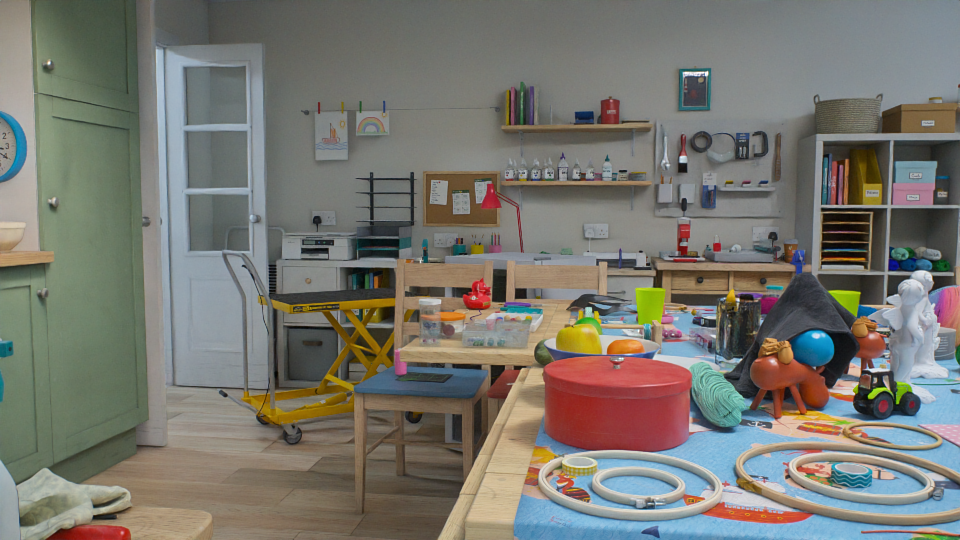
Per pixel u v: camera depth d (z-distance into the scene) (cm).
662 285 414.0
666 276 413.1
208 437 359.9
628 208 464.7
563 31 462.1
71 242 283.3
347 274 466.7
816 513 78.1
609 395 97.0
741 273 409.6
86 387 292.9
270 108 492.9
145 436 344.5
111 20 304.2
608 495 82.0
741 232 456.1
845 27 438.6
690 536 73.9
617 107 442.6
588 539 75.4
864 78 439.3
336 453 337.5
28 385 262.5
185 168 450.5
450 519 85.0
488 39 469.0
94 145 295.4
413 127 480.2
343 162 488.6
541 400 125.6
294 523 261.8
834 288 450.8
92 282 295.6
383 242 484.9
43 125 266.6
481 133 474.2
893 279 445.6
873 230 425.4
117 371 311.9
